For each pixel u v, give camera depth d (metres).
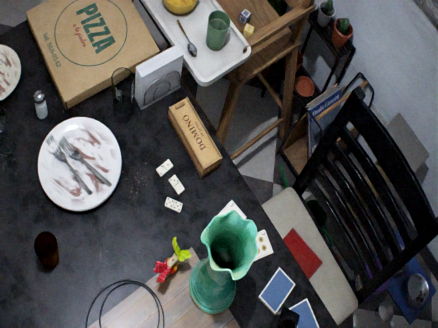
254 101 2.529
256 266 1.380
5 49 1.492
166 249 1.353
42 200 1.340
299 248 1.731
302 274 1.394
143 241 1.350
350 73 2.300
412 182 1.388
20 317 1.204
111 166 1.398
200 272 1.241
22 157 1.379
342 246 2.269
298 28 1.835
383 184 1.485
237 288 1.345
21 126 1.416
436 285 2.302
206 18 1.640
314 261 1.722
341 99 2.111
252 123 2.475
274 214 1.770
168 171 1.446
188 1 1.653
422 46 1.874
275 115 2.519
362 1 2.051
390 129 1.940
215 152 1.444
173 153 1.472
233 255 1.200
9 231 1.287
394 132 1.938
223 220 1.125
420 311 2.226
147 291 1.294
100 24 1.557
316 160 1.693
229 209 1.432
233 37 1.628
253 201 1.457
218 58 1.582
